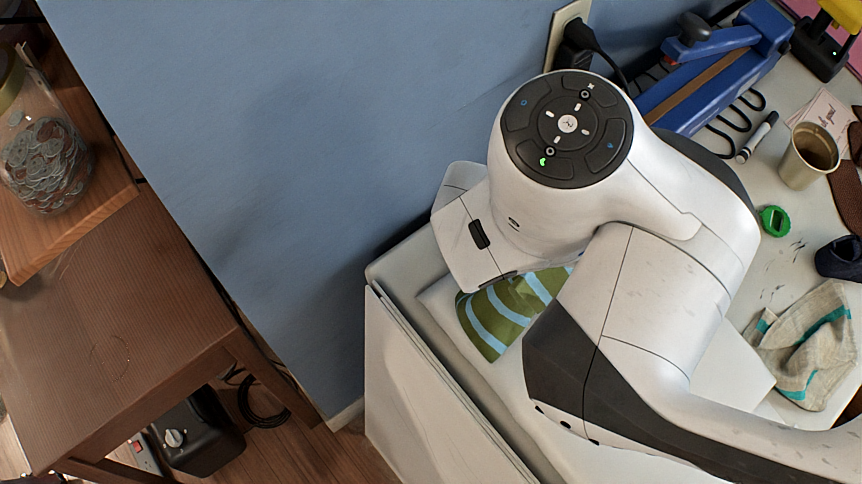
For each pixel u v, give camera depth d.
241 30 0.459
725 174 0.353
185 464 1.234
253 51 0.484
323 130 0.628
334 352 1.114
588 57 0.807
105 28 0.369
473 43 0.684
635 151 0.321
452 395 0.765
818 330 0.779
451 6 0.608
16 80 0.404
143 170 0.494
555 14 0.738
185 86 0.461
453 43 0.660
